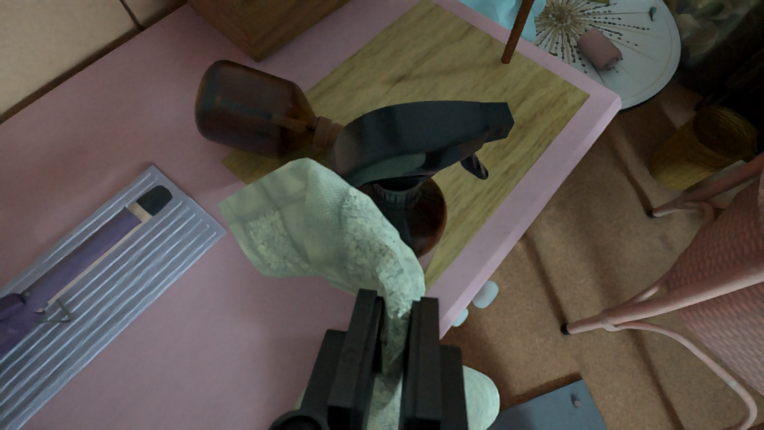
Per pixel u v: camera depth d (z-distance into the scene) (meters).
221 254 0.363
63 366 0.319
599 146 1.341
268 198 0.136
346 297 0.348
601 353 1.067
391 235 0.109
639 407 1.013
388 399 0.116
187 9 0.493
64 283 0.313
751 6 1.147
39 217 0.376
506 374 1.044
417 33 0.478
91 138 0.413
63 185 0.390
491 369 1.049
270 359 0.326
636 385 1.034
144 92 0.439
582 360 1.059
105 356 0.325
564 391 1.016
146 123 0.421
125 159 0.403
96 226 0.368
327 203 0.108
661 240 1.203
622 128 1.373
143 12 0.483
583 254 1.182
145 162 0.402
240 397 0.314
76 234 0.365
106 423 0.305
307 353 0.328
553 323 1.099
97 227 0.368
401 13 0.493
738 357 0.741
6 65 0.407
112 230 0.326
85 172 0.396
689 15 1.281
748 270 0.555
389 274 0.104
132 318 0.335
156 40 0.471
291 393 0.316
